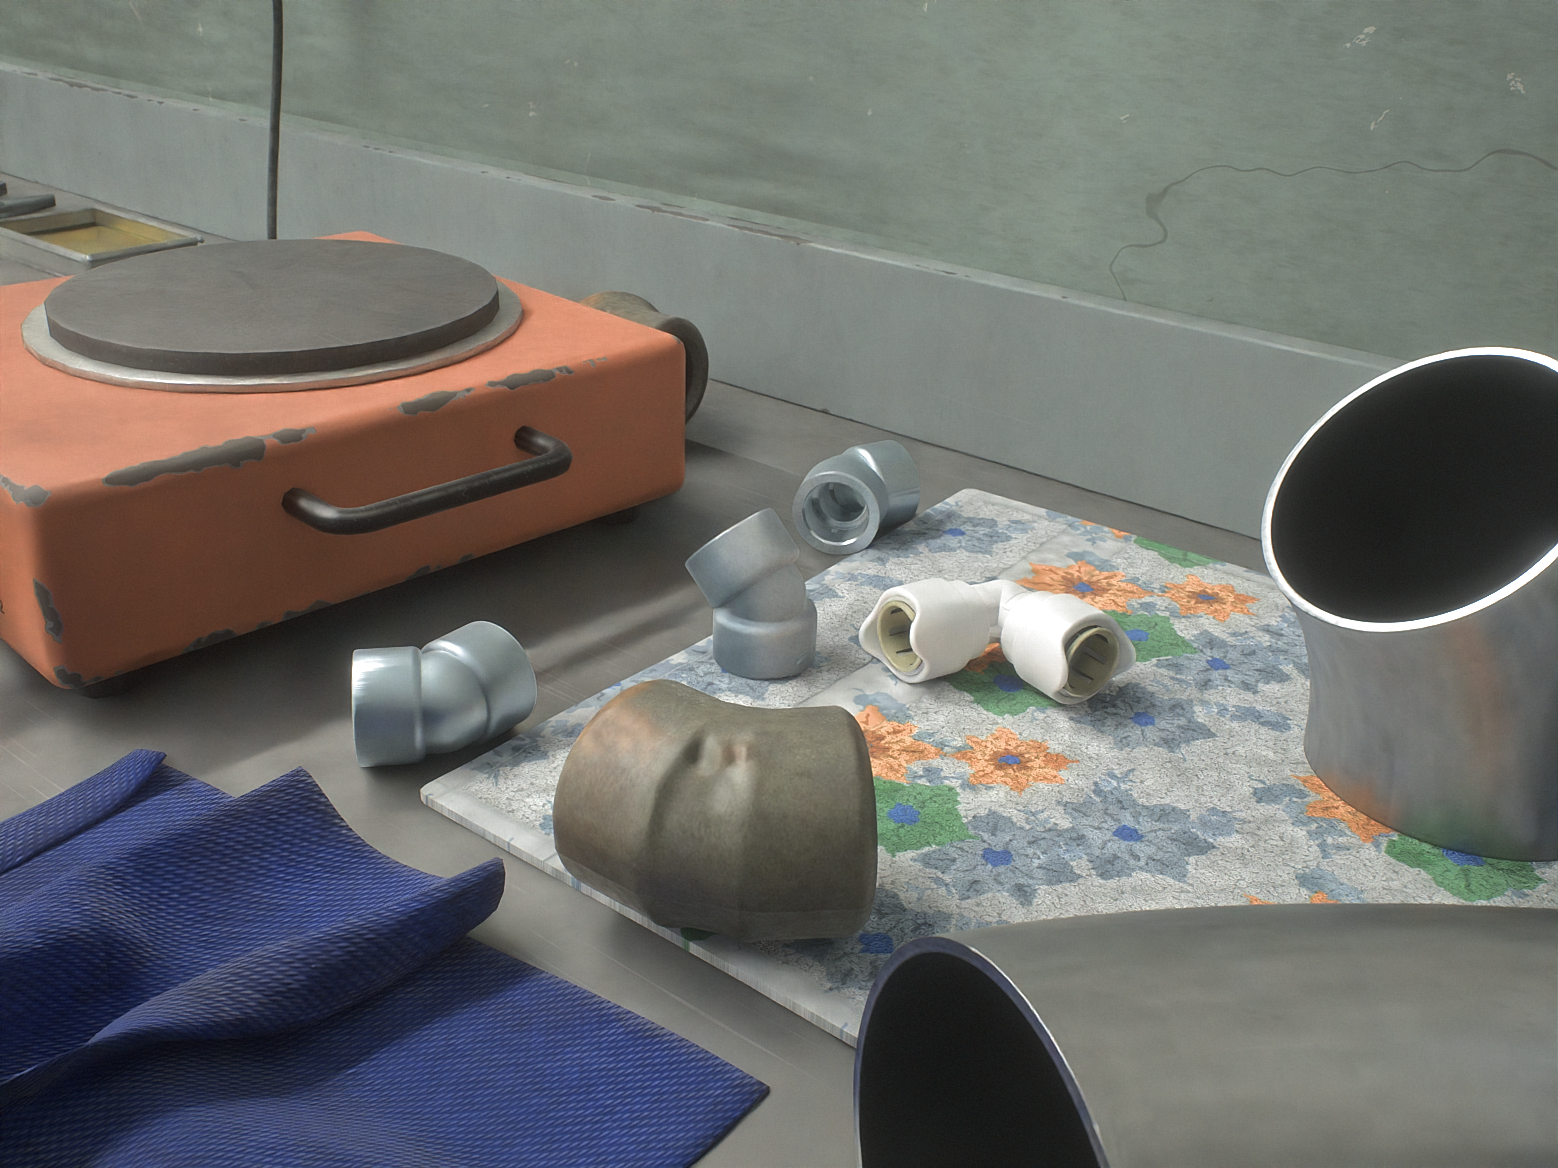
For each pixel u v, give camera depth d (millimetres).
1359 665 457
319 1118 354
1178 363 693
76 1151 326
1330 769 499
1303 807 492
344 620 597
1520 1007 257
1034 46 713
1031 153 731
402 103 1005
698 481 739
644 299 815
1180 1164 240
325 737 520
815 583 631
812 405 836
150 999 363
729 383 870
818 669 565
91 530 500
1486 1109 246
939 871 455
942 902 442
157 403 563
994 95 734
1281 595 636
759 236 823
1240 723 539
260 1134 335
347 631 589
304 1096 364
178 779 491
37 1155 325
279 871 438
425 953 402
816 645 582
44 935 379
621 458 656
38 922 382
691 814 393
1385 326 652
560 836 414
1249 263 681
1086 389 727
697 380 794
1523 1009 256
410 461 579
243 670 559
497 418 602
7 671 553
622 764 403
